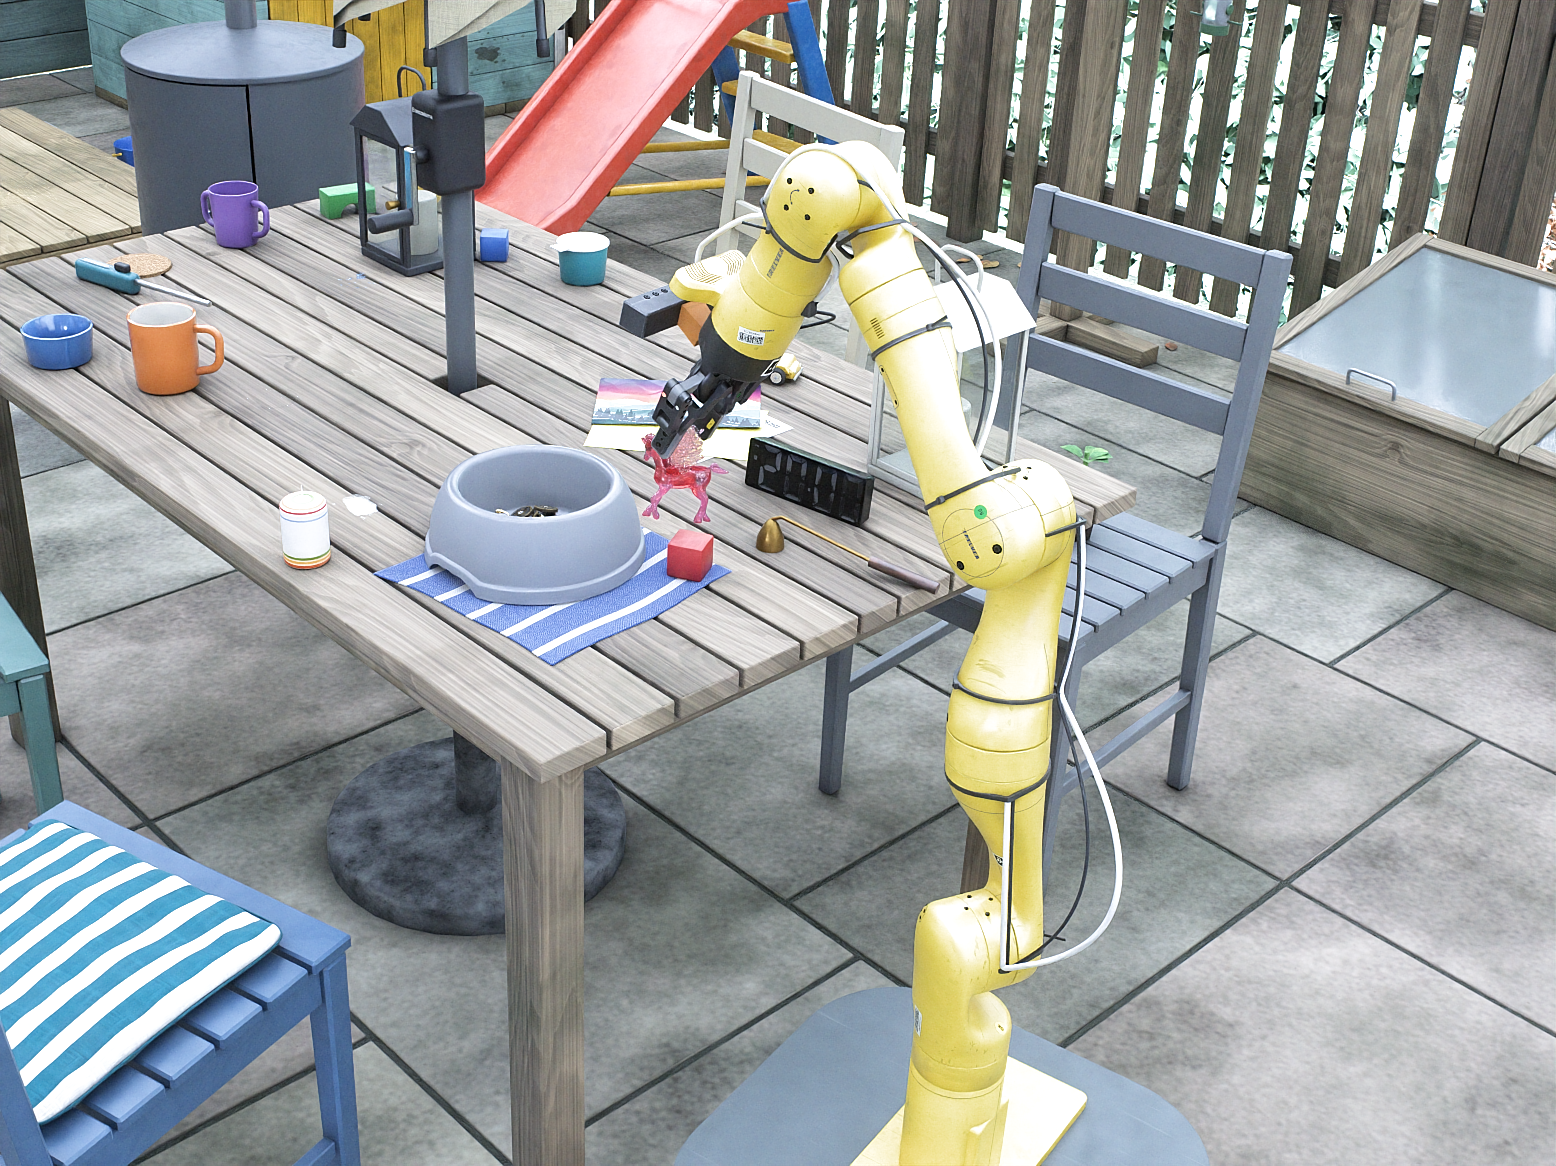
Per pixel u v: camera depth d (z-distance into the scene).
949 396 1.555
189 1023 1.830
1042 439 4.180
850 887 2.783
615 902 2.730
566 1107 2.073
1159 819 2.962
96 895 1.914
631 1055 2.460
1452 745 3.181
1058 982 2.619
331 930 1.955
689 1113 2.375
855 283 1.570
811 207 1.552
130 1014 1.784
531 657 1.897
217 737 3.044
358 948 2.617
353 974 2.571
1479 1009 2.605
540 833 1.870
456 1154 2.298
